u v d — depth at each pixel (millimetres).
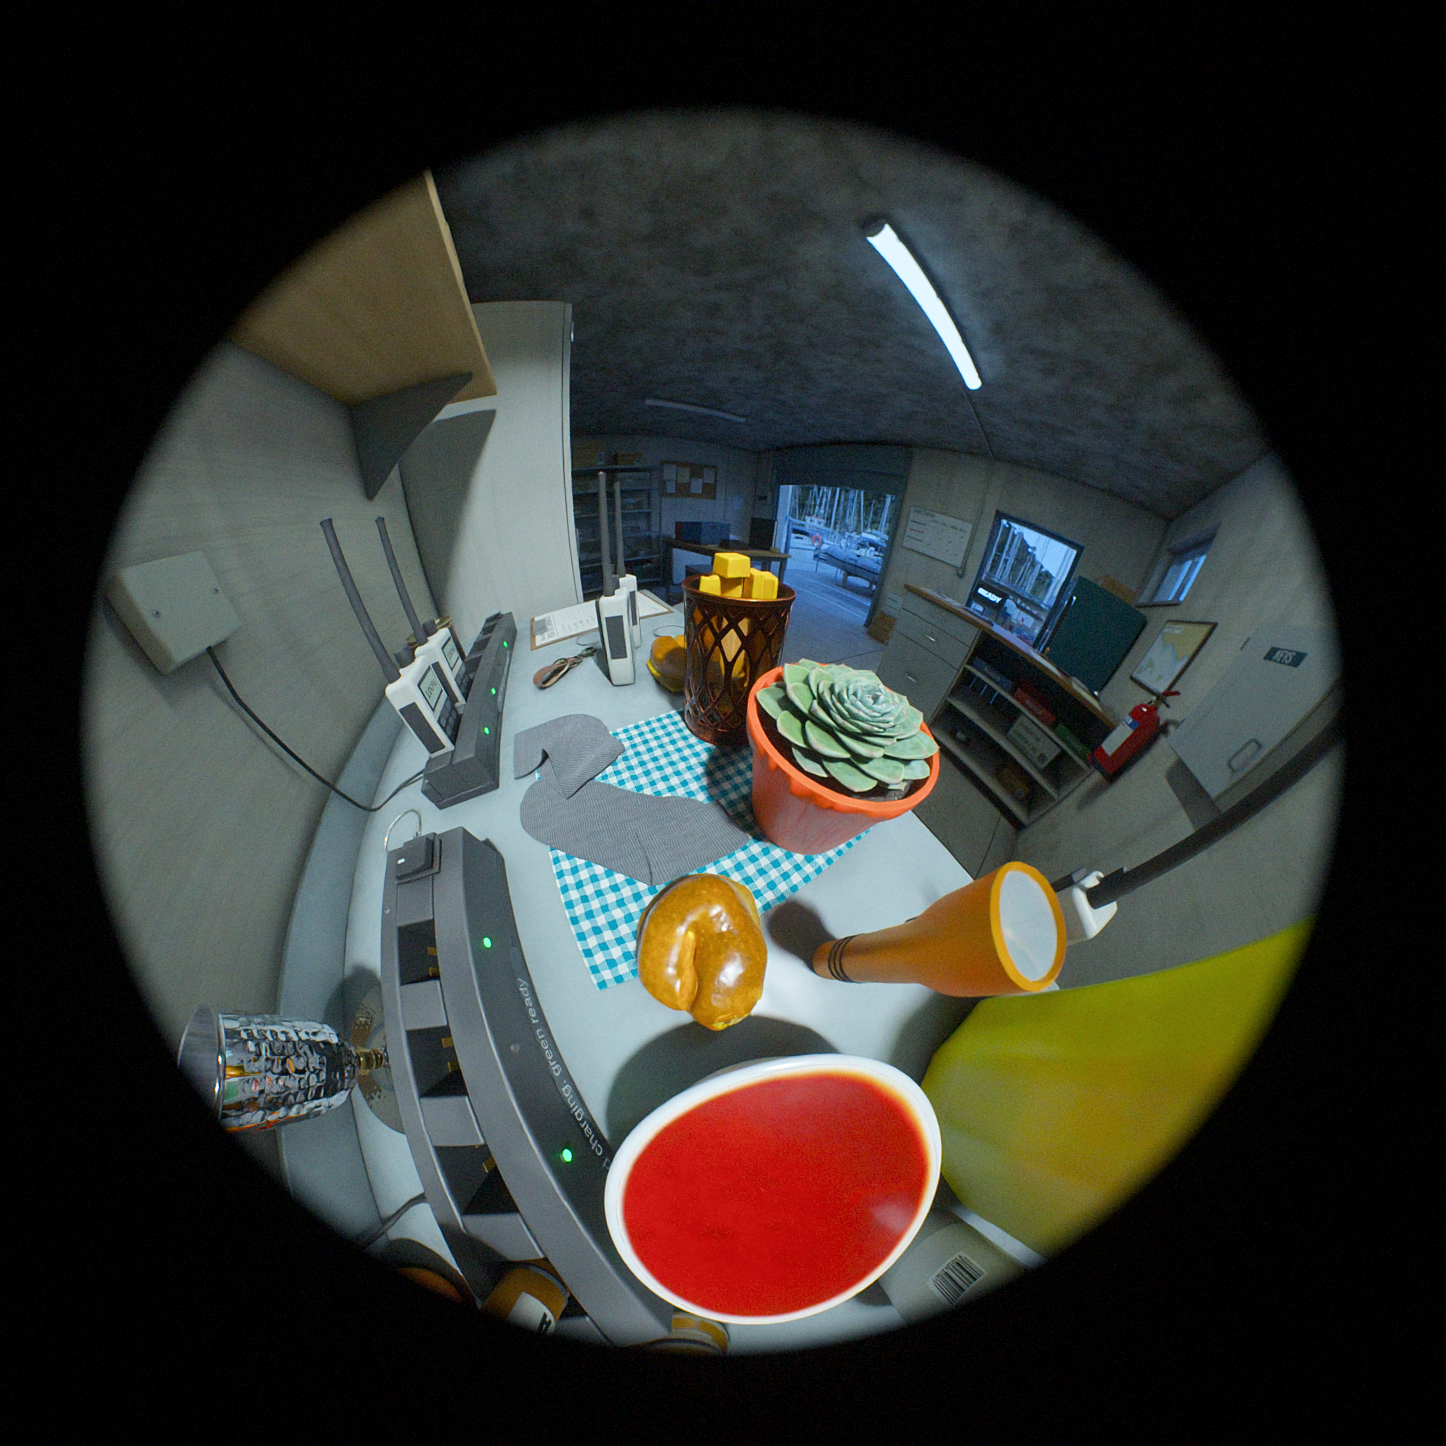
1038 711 859
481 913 109
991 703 1413
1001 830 1055
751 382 1097
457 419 187
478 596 516
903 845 208
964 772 1416
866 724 142
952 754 1487
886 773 126
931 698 1489
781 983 131
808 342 525
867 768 130
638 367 857
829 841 170
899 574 2545
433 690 175
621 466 2376
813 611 3431
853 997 117
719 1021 90
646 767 267
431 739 174
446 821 189
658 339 573
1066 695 844
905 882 181
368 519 151
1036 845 740
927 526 1922
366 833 145
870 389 832
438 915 87
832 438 2018
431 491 267
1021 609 3329
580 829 207
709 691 249
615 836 208
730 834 212
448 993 57
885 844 211
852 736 152
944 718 1686
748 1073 54
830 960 119
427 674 167
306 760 87
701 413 1794
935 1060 58
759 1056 91
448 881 104
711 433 2462
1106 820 340
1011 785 1143
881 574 2698
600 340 499
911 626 1451
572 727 283
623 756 275
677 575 3809
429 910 86
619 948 144
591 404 1316
